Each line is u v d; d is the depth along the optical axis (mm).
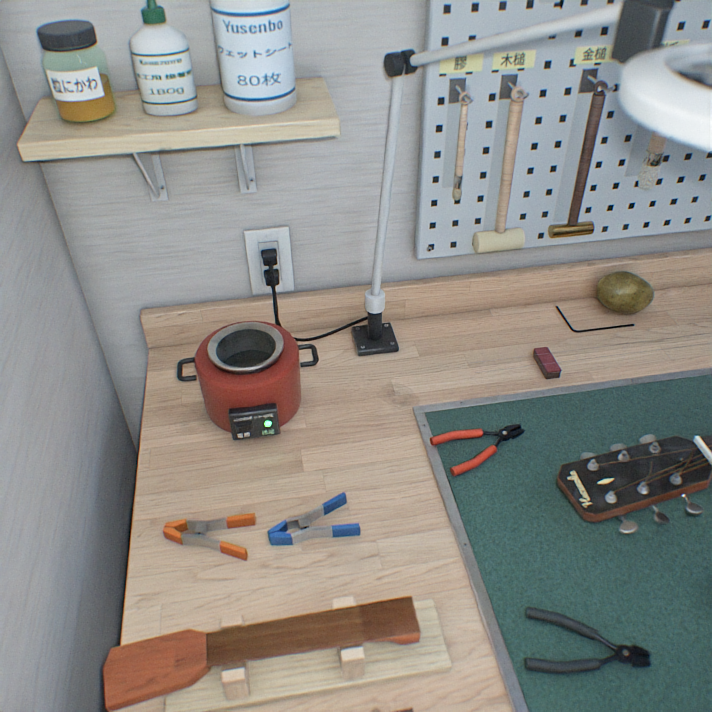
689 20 943
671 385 1054
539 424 994
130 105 852
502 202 1022
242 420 940
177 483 926
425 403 1038
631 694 701
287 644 690
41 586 760
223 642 693
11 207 810
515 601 782
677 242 1224
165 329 1126
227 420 970
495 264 1186
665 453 812
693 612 769
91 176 965
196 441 984
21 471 743
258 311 1135
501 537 848
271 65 789
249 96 806
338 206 1062
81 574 904
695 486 784
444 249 1118
